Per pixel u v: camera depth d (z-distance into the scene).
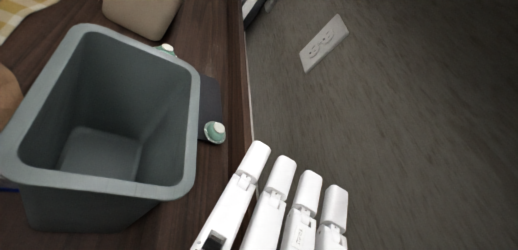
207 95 0.529
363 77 0.384
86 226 0.256
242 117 0.475
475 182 0.232
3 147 0.148
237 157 0.439
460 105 0.263
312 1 0.582
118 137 0.361
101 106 0.315
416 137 0.289
